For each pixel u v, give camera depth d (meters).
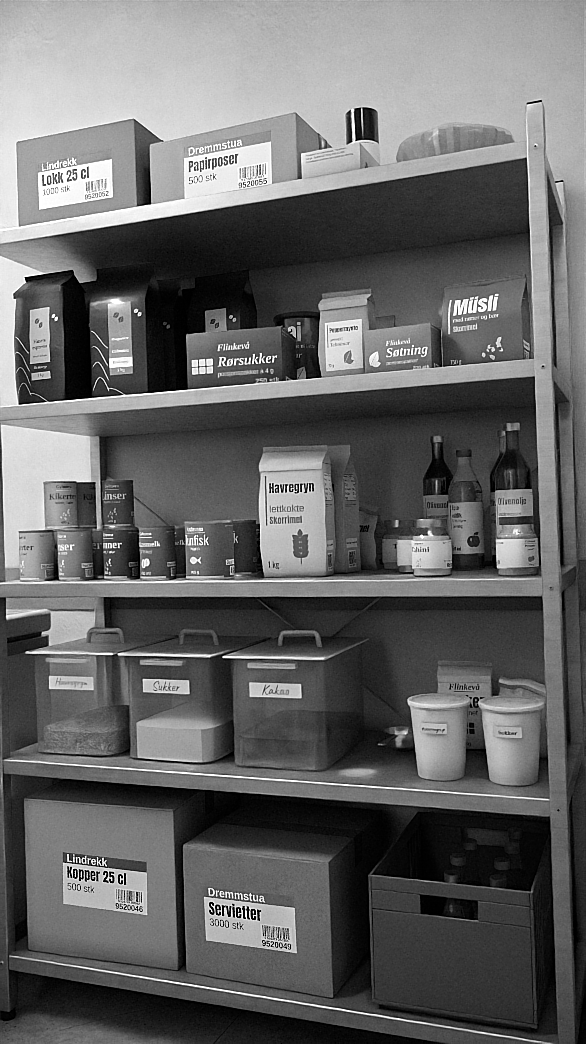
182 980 1.887
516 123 2.088
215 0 2.352
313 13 2.259
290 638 2.150
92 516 2.206
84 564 2.000
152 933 1.943
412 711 1.783
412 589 1.706
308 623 2.265
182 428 2.299
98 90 2.473
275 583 1.802
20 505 2.562
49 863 2.023
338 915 1.833
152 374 2.050
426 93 2.161
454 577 1.720
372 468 2.207
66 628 2.510
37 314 2.067
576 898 2.004
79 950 1.999
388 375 1.722
